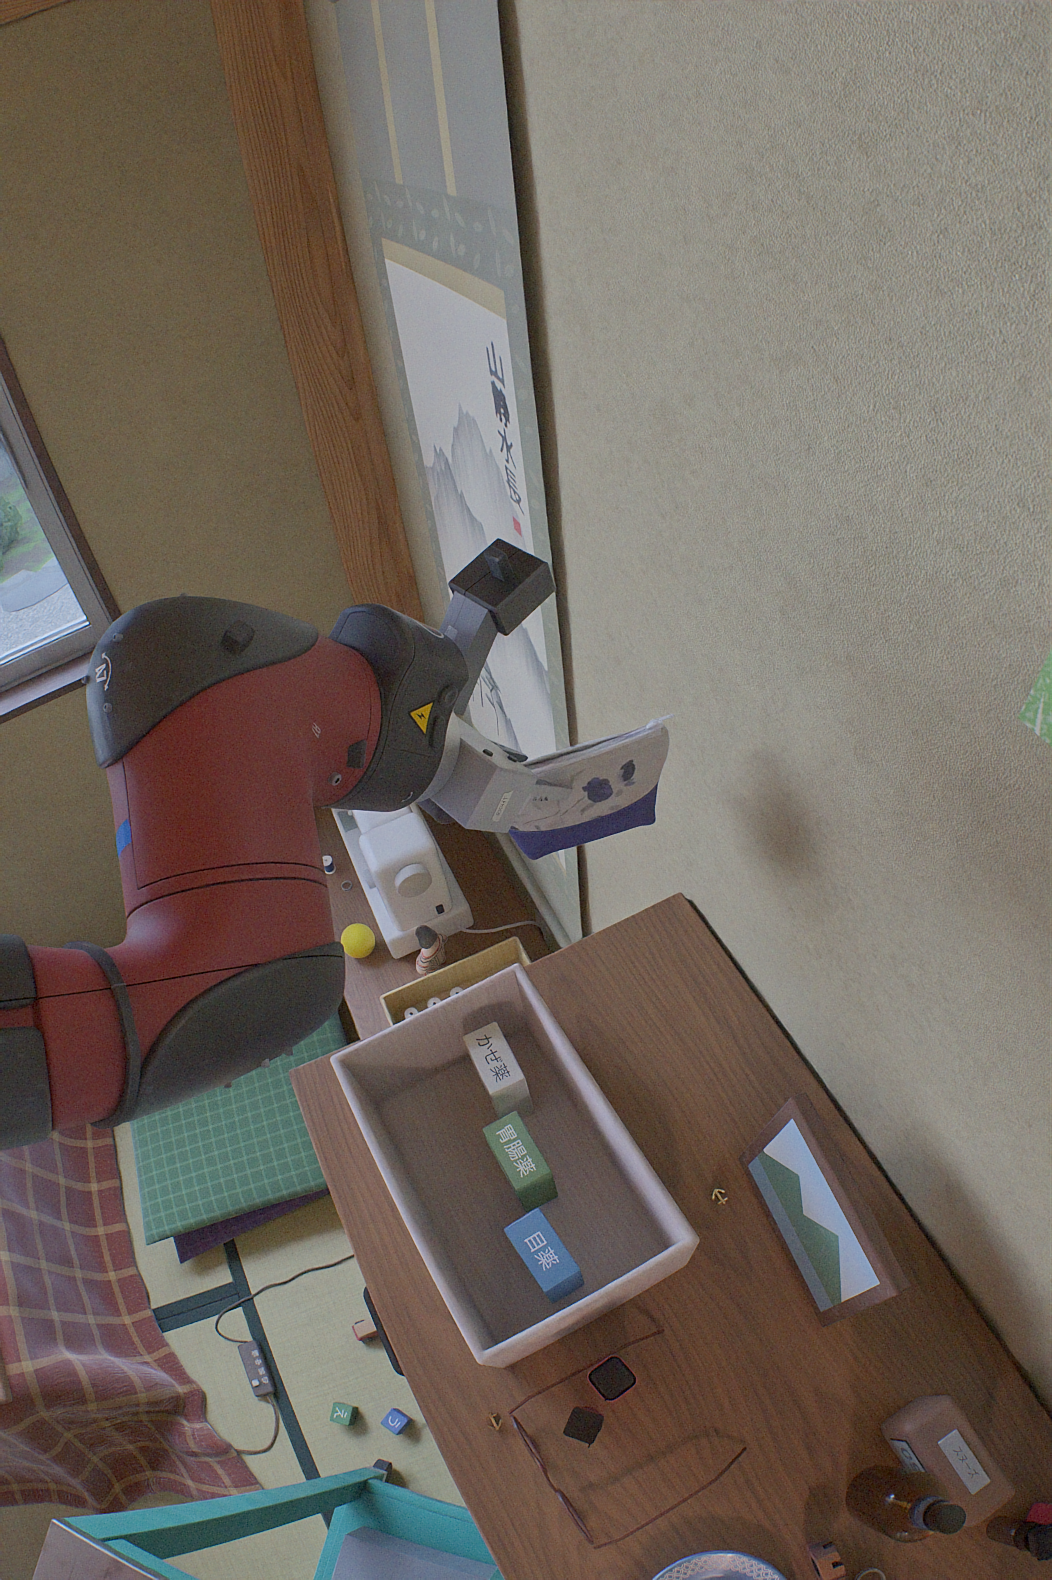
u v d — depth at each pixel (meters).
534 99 0.452
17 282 0.912
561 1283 0.501
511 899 1.605
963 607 0.337
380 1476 1.075
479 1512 0.452
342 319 1.178
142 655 0.299
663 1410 0.497
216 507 1.316
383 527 1.484
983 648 0.335
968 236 0.243
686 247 0.400
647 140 0.379
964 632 0.343
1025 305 0.237
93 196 0.885
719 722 0.610
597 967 0.762
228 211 0.994
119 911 1.816
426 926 1.415
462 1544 0.925
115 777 0.305
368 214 0.841
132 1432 1.145
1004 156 0.209
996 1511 0.396
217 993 0.261
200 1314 1.373
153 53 0.779
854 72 0.242
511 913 1.583
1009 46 0.179
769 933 0.666
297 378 1.219
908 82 0.224
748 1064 0.682
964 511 0.313
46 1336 1.114
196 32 0.783
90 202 0.888
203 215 0.981
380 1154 0.551
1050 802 0.327
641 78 0.353
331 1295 1.404
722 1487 0.451
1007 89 0.191
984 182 0.223
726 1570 0.398
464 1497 0.461
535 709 1.050
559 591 0.818
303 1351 1.326
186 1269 1.438
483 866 1.663
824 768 0.499
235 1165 1.470
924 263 0.269
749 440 0.434
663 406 0.500
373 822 1.407
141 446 1.180
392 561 1.543
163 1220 1.402
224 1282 1.421
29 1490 1.058
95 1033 0.233
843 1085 0.632
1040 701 0.308
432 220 0.686
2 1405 0.941
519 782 0.461
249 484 1.317
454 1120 0.667
